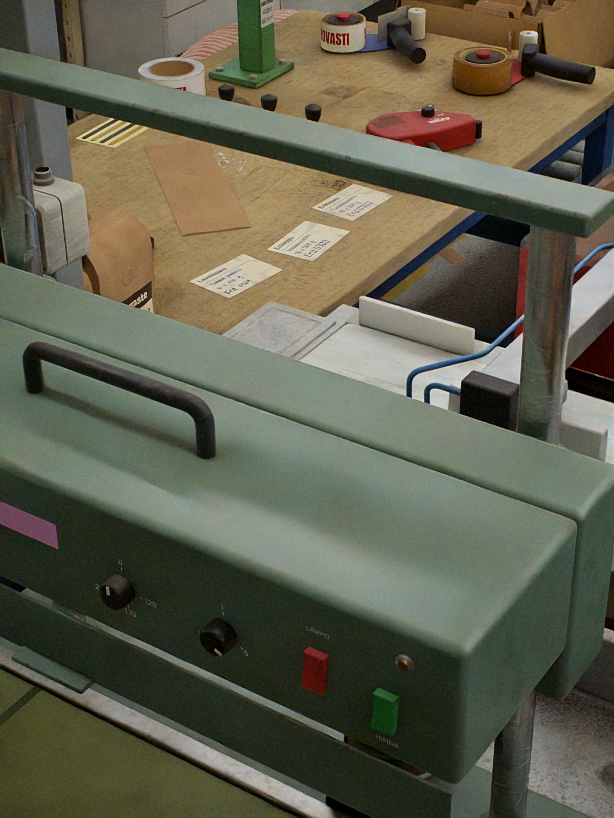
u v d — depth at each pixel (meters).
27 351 0.976
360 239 2.143
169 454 0.931
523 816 1.150
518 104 2.558
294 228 2.176
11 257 1.164
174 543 0.867
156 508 0.884
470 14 2.853
